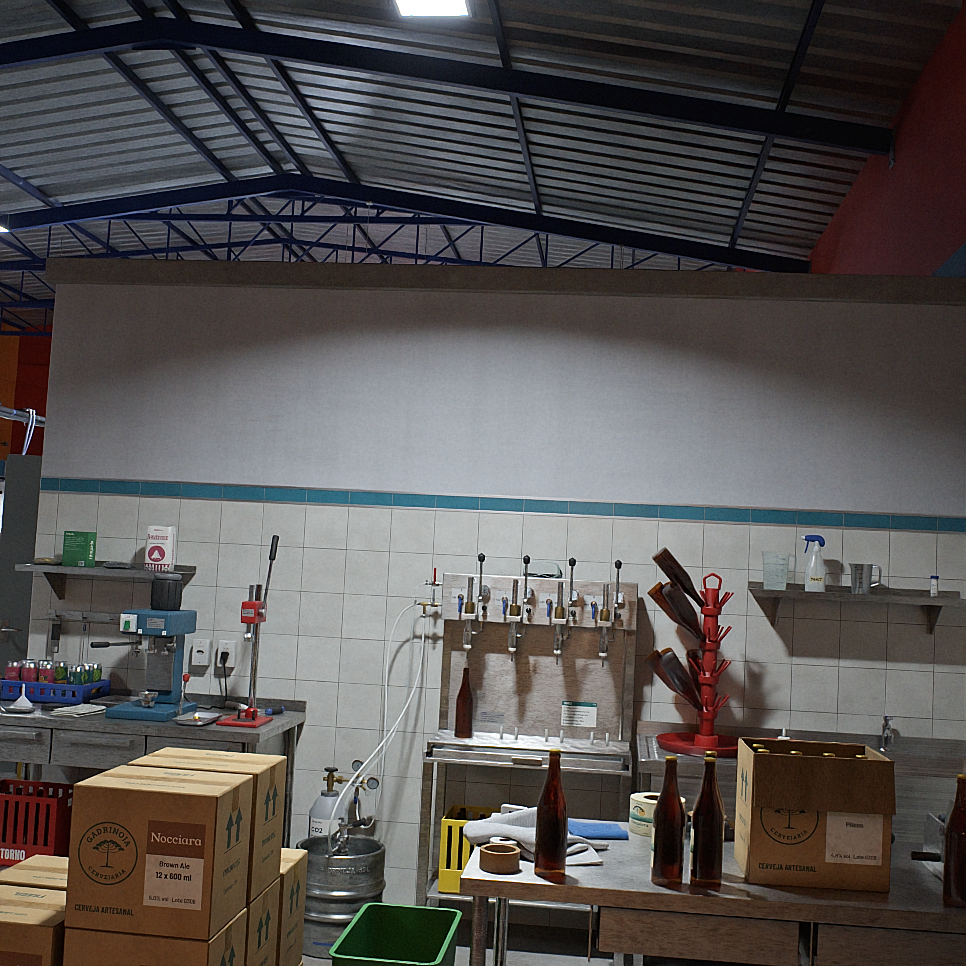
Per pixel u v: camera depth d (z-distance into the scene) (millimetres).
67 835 4893
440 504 5226
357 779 5000
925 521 4990
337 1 7002
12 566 6861
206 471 5356
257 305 5393
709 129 7800
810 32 6026
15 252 19424
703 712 4690
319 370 5336
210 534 5331
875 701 4954
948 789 4238
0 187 10411
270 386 5355
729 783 4330
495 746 4649
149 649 4811
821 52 6405
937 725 4919
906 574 4982
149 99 8778
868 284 5056
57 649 5326
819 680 4986
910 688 4943
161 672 4930
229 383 5378
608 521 5138
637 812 3132
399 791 5145
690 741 4888
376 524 5250
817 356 5095
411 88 8183
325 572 5258
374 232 18220
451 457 5237
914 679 4944
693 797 4340
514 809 3089
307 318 5361
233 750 4550
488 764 4637
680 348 5164
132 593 5349
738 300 5152
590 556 5135
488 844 2755
